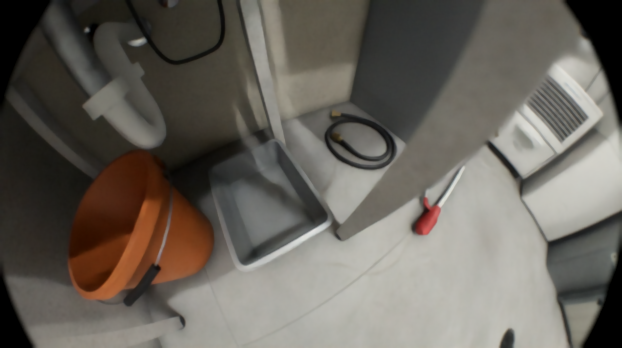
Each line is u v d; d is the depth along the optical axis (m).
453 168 0.064
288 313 0.286
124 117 0.107
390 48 0.395
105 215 0.195
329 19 0.348
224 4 0.206
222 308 0.282
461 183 0.467
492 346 0.159
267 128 0.599
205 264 0.333
